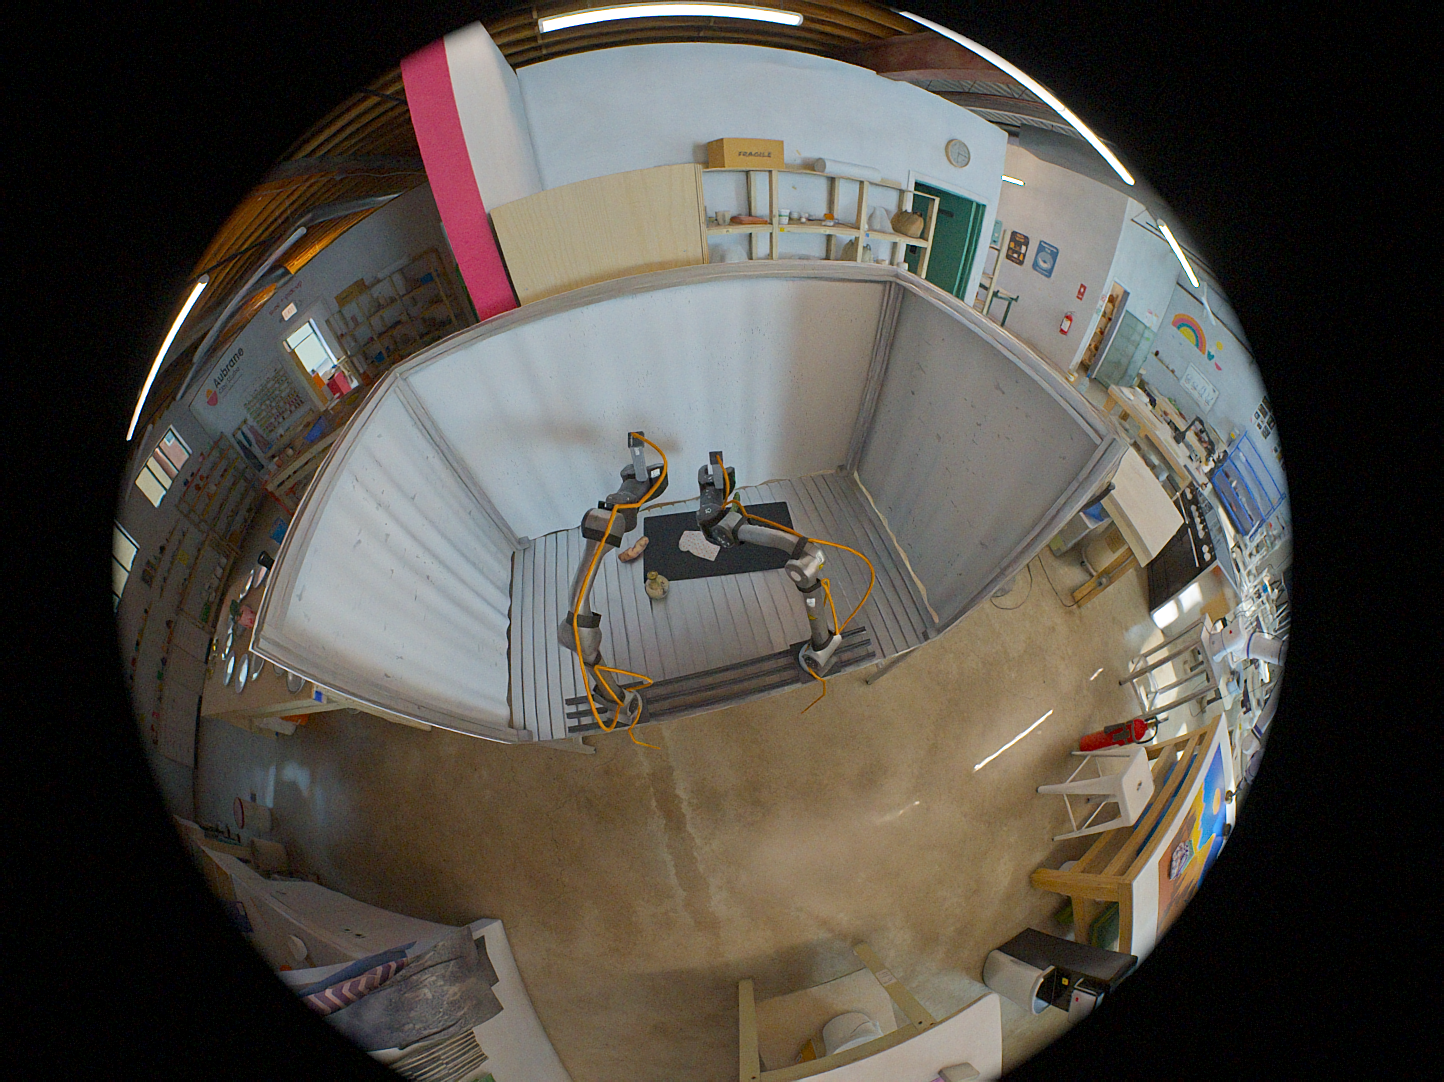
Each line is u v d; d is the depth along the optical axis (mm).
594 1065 595
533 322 757
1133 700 1294
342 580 514
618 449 1200
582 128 1056
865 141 1275
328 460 471
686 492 1460
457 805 1485
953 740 1507
